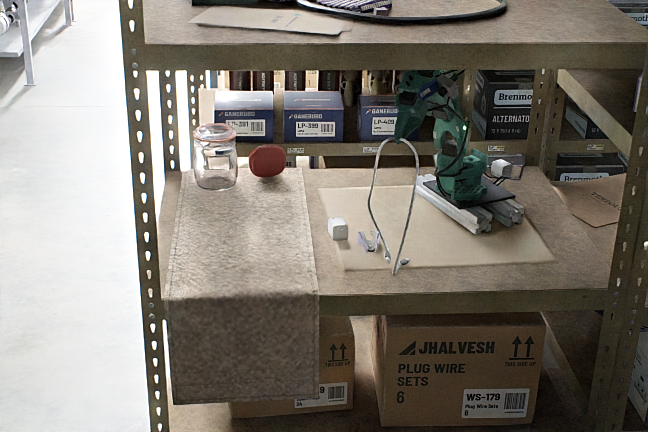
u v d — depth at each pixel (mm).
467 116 3292
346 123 3479
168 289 1806
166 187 2236
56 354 3202
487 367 2083
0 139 4938
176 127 2281
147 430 2854
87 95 5585
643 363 2021
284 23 1697
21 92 5613
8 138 4953
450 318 2063
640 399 2040
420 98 1787
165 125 2277
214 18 1722
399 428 2137
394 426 2143
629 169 1738
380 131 3311
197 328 1806
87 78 5871
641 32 1698
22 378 3078
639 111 1691
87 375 3098
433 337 2045
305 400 2164
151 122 5201
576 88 2132
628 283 1847
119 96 5579
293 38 1624
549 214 2141
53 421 2884
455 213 2098
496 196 2109
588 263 1937
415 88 1813
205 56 1592
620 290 1847
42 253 3838
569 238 2036
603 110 1971
